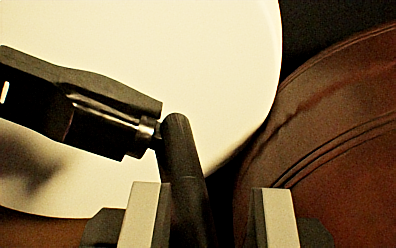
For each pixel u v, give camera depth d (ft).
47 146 0.584
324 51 0.574
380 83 0.491
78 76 0.408
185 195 0.386
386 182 0.457
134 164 0.606
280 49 0.535
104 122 0.399
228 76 0.533
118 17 0.487
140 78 0.528
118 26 0.492
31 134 0.573
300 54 0.676
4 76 0.391
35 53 0.508
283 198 0.343
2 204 0.660
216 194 0.836
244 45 0.513
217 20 0.495
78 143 0.410
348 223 0.475
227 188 0.828
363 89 0.497
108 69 0.521
